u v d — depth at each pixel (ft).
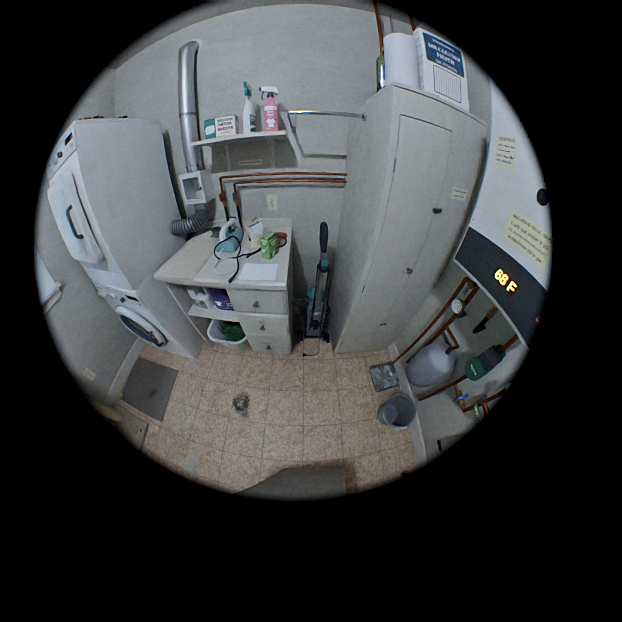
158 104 2.221
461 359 1.441
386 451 1.457
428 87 1.004
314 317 3.468
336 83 2.156
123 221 1.804
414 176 1.489
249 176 3.174
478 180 1.364
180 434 1.699
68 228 1.186
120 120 1.316
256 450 1.744
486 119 0.937
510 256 0.640
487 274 0.870
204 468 1.139
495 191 0.757
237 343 3.261
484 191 0.879
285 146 2.849
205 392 2.746
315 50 1.804
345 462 1.443
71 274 1.643
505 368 0.640
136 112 2.213
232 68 1.999
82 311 1.782
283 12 1.273
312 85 2.210
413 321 2.907
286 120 2.587
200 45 1.593
